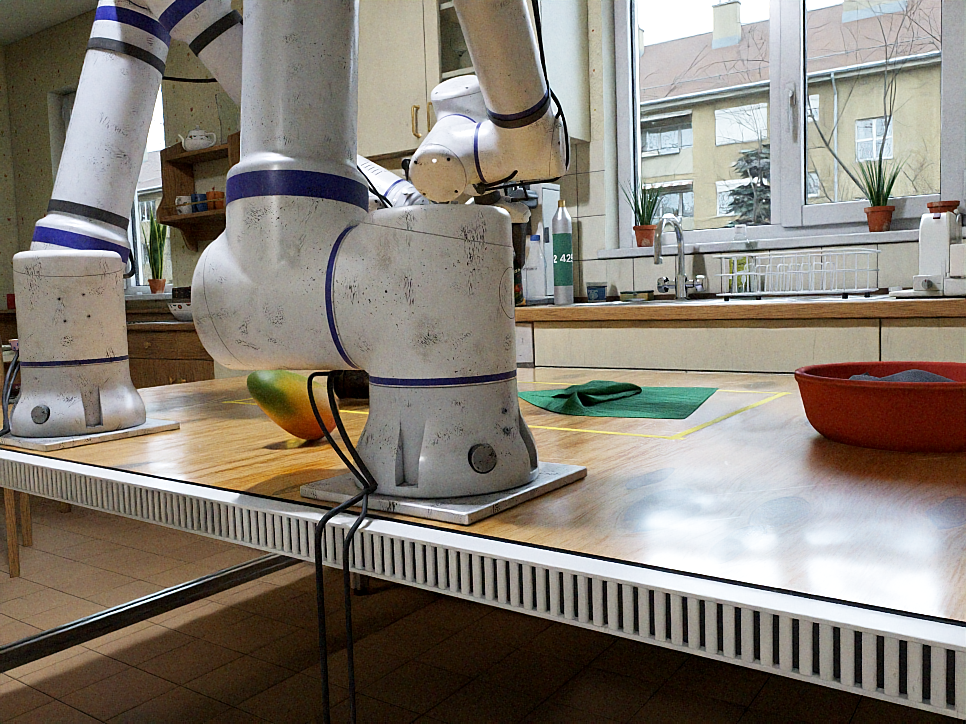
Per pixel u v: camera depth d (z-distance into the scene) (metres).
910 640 0.488
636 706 1.865
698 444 1.079
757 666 0.544
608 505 0.792
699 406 1.417
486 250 0.812
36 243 1.422
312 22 0.886
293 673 2.089
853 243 2.361
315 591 2.668
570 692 1.941
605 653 2.141
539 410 1.435
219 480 0.962
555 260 2.527
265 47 0.884
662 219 2.448
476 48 1.167
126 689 2.034
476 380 0.812
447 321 0.799
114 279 1.311
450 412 0.805
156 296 4.214
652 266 2.727
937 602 0.528
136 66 1.459
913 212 2.348
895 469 0.899
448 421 0.804
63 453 1.175
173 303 3.643
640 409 1.397
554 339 2.302
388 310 0.811
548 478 0.861
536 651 2.168
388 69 2.886
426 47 2.784
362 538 0.760
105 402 1.280
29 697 2.009
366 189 0.928
